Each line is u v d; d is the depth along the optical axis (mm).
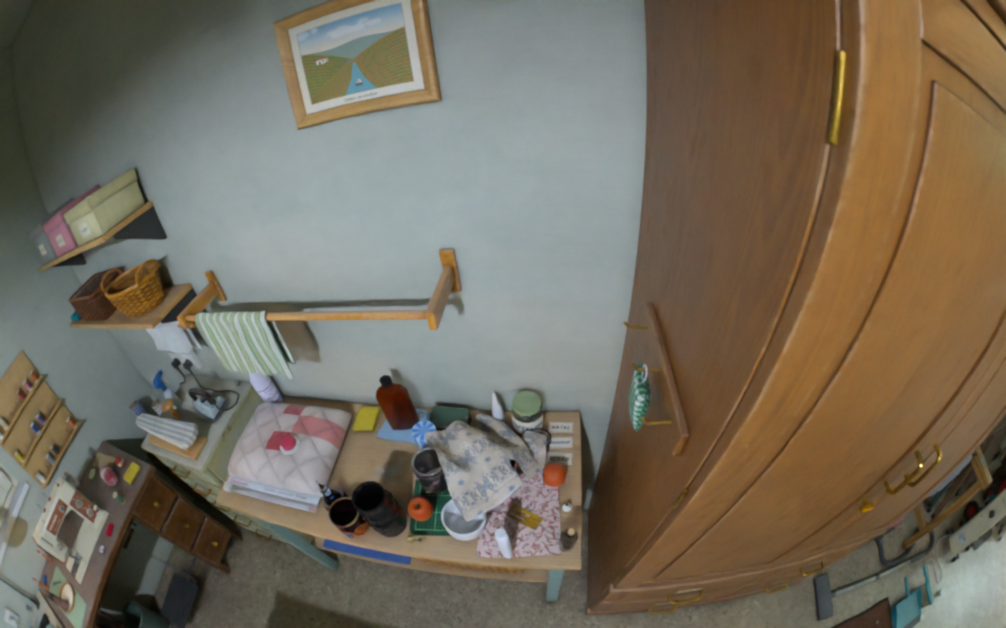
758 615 1012
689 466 417
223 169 709
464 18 498
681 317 480
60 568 554
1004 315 150
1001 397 229
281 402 1221
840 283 189
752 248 276
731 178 300
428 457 952
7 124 411
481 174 689
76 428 952
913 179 132
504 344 967
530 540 815
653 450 597
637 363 759
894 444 316
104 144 638
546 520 852
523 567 770
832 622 825
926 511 961
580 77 548
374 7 482
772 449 331
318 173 711
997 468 687
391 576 1415
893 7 65
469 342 977
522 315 900
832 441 310
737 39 222
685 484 423
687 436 430
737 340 311
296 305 964
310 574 1406
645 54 501
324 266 869
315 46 528
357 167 698
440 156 672
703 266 395
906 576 743
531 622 1218
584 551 1442
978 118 70
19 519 481
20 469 583
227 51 522
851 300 195
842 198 154
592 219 722
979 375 210
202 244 858
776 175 222
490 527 852
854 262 177
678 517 439
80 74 464
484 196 718
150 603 1085
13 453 562
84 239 639
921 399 254
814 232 187
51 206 781
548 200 708
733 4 205
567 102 581
